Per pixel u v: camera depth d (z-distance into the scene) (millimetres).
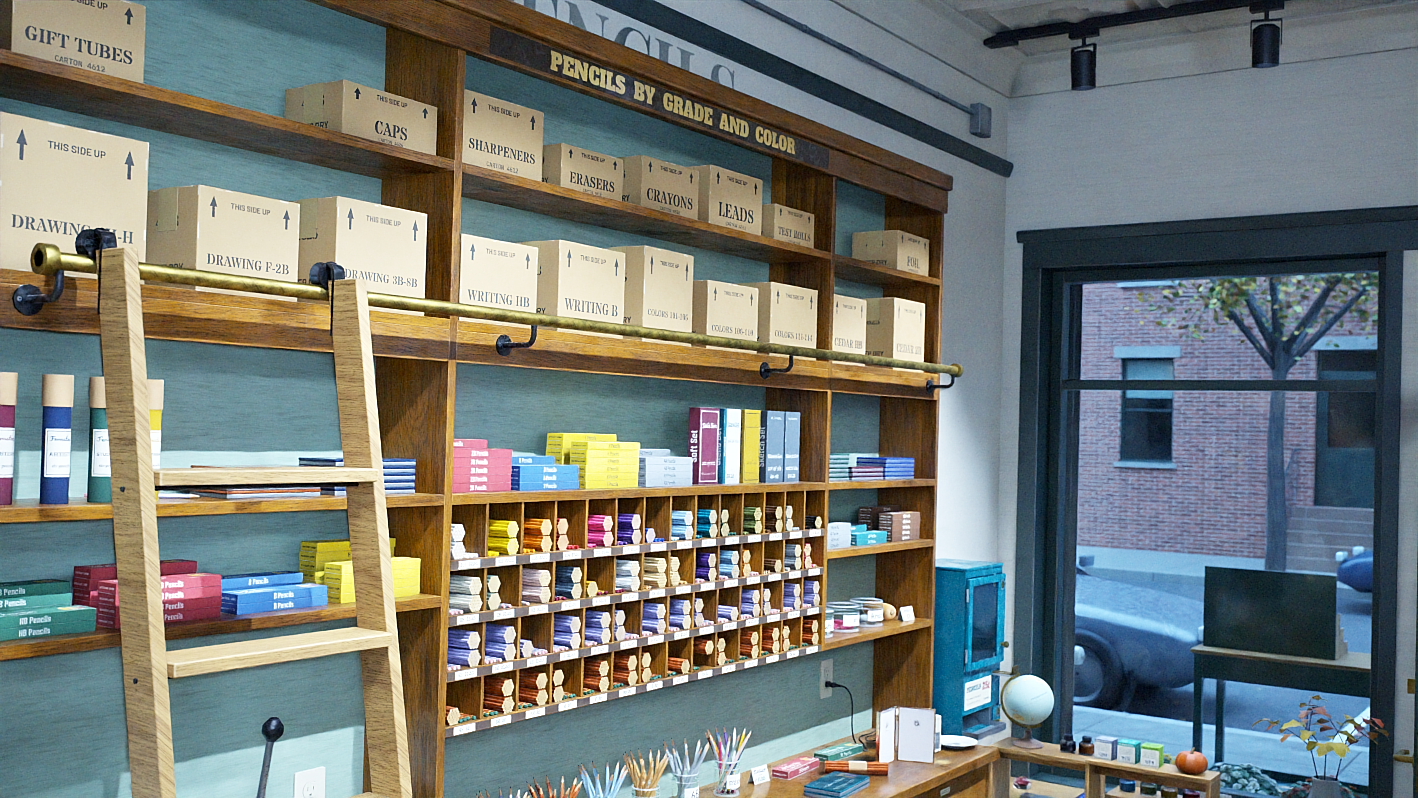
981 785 4119
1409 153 4485
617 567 3043
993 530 5239
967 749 4112
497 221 2942
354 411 2151
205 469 1899
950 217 4885
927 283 4229
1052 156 5189
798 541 3635
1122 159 5034
